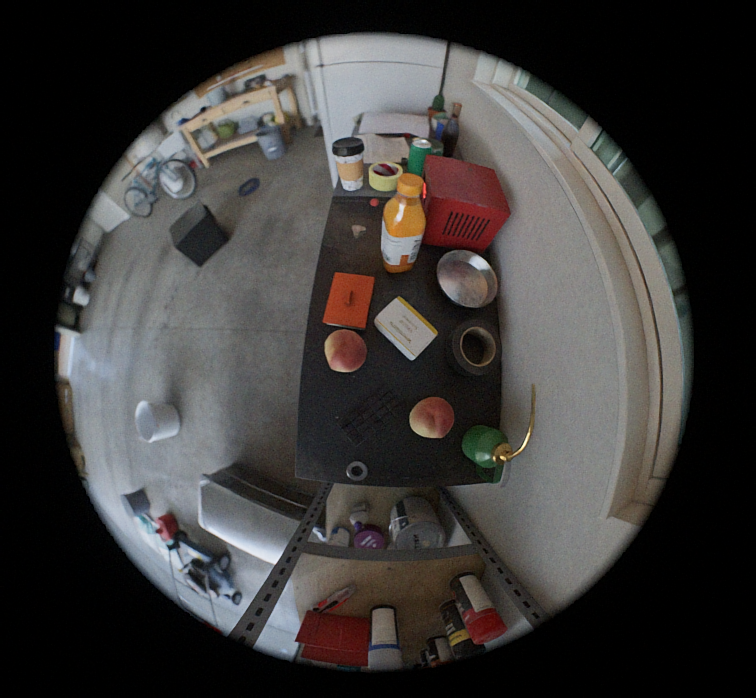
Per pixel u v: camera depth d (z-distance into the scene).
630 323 0.143
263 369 1.356
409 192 0.273
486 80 0.292
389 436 0.428
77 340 1.437
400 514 0.633
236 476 1.067
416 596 0.295
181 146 1.314
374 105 0.757
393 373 0.451
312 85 1.348
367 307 0.449
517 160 0.304
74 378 1.314
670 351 0.096
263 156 1.812
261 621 0.118
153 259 1.578
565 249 0.241
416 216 0.319
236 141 1.618
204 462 1.229
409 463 0.418
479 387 0.444
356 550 0.352
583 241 0.199
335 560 0.319
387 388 0.440
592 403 0.195
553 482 0.233
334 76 0.539
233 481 0.997
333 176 1.347
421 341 0.410
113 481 1.094
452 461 0.417
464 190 0.343
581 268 0.214
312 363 0.455
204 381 1.340
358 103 0.743
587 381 0.209
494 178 0.356
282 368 1.357
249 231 1.568
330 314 0.447
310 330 0.468
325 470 0.415
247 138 1.620
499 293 0.474
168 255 1.571
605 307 0.177
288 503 1.015
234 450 1.255
